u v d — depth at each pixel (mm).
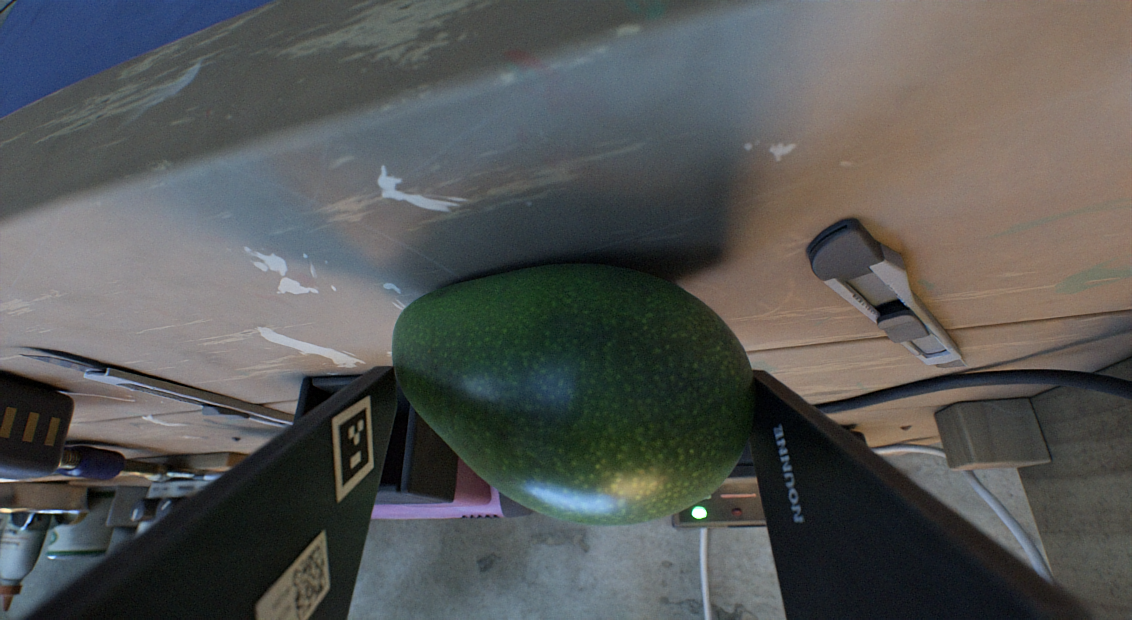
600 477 84
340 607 85
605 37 63
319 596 77
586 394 82
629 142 80
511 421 86
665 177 88
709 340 90
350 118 75
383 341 165
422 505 262
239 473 62
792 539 86
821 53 65
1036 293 138
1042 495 264
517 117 74
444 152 81
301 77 82
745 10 59
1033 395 263
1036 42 64
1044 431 256
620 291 93
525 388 85
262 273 119
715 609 543
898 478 62
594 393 82
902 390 233
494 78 68
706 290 132
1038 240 111
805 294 136
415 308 112
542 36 67
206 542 53
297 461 71
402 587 662
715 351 90
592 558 602
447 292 110
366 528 96
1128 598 210
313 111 77
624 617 568
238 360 181
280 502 67
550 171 86
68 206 93
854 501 68
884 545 61
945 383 217
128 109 97
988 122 77
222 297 131
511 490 94
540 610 598
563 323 87
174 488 565
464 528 665
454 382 93
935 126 77
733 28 61
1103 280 131
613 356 84
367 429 95
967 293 137
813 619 78
